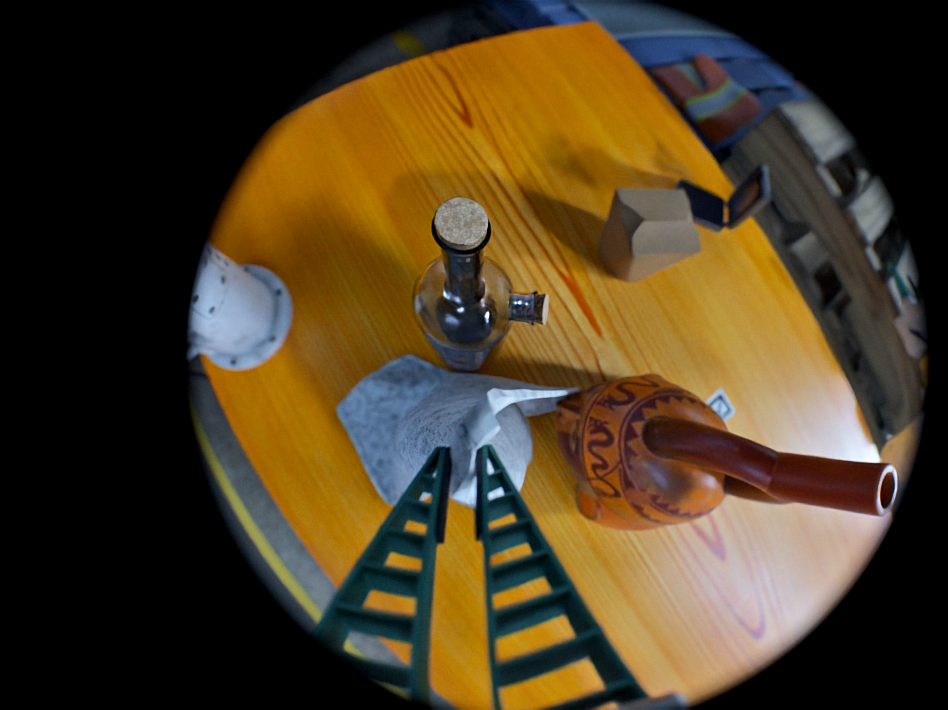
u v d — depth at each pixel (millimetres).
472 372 358
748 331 512
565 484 402
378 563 67
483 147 439
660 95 545
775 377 514
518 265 427
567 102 488
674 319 477
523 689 350
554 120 476
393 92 417
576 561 392
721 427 266
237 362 316
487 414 94
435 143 422
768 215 662
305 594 883
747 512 465
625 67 536
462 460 90
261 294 308
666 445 223
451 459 92
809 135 517
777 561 469
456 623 346
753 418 490
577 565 391
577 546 395
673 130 538
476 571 361
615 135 502
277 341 331
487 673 344
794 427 511
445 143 426
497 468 96
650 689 388
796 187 578
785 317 540
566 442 319
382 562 68
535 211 445
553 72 492
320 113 385
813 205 571
